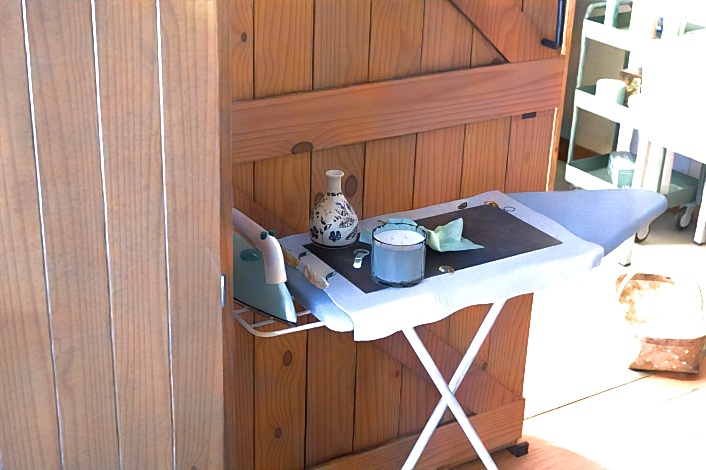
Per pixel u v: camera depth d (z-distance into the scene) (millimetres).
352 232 2200
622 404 3354
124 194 1555
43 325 1564
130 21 1467
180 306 1674
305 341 2573
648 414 3309
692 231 4564
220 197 1664
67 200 1513
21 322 1544
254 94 2261
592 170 4764
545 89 2660
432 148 2562
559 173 5123
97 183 1527
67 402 1631
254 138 2279
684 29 4169
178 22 1504
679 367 3509
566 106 5187
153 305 1648
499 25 2514
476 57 2532
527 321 2956
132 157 1541
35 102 1439
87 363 1624
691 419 3292
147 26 1482
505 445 3098
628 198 2507
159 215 1597
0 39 1386
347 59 2348
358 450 2797
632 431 3224
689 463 3090
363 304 1997
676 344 3455
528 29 2564
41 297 1546
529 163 2745
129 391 1681
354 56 2355
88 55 1454
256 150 2293
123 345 1646
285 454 2670
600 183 4497
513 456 3093
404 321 2022
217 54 1552
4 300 1518
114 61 1476
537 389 3415
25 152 1457
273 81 2273
